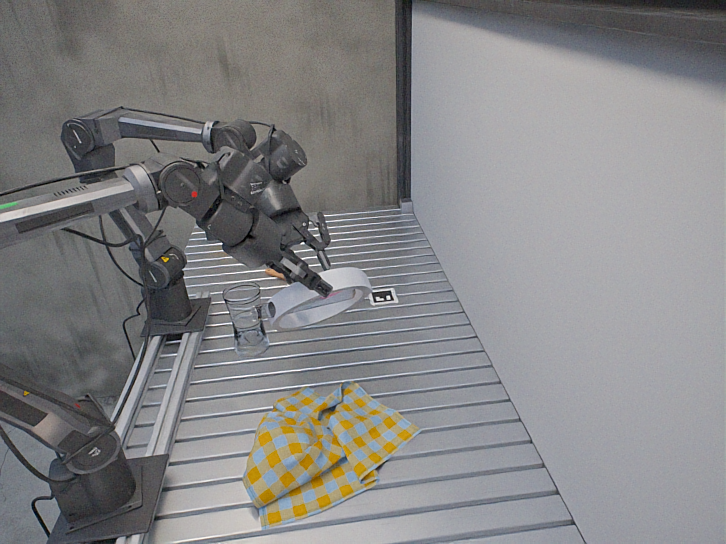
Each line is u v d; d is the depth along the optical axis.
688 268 0.438
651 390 0.506
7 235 0.514
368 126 1.628
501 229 0.869
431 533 0.698
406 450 0.820
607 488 0.609
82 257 1.760
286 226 0.890
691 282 0.437
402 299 1.203
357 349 1.052
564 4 0.534
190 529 0.719
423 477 0.775
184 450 0.840
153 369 1.009
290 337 1.093
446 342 1.055
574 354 0.654
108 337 1.931
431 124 1.291
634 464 0.548
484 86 0.886
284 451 0.747
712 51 0.393
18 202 0.535
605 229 0.556
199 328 1.073
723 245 0.399
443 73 1.136
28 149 1.568
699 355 0.436
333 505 0.739
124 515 0.702
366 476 0.774
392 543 0.689
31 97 1.498
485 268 0.974
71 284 1.807
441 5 1.103
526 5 0.607
